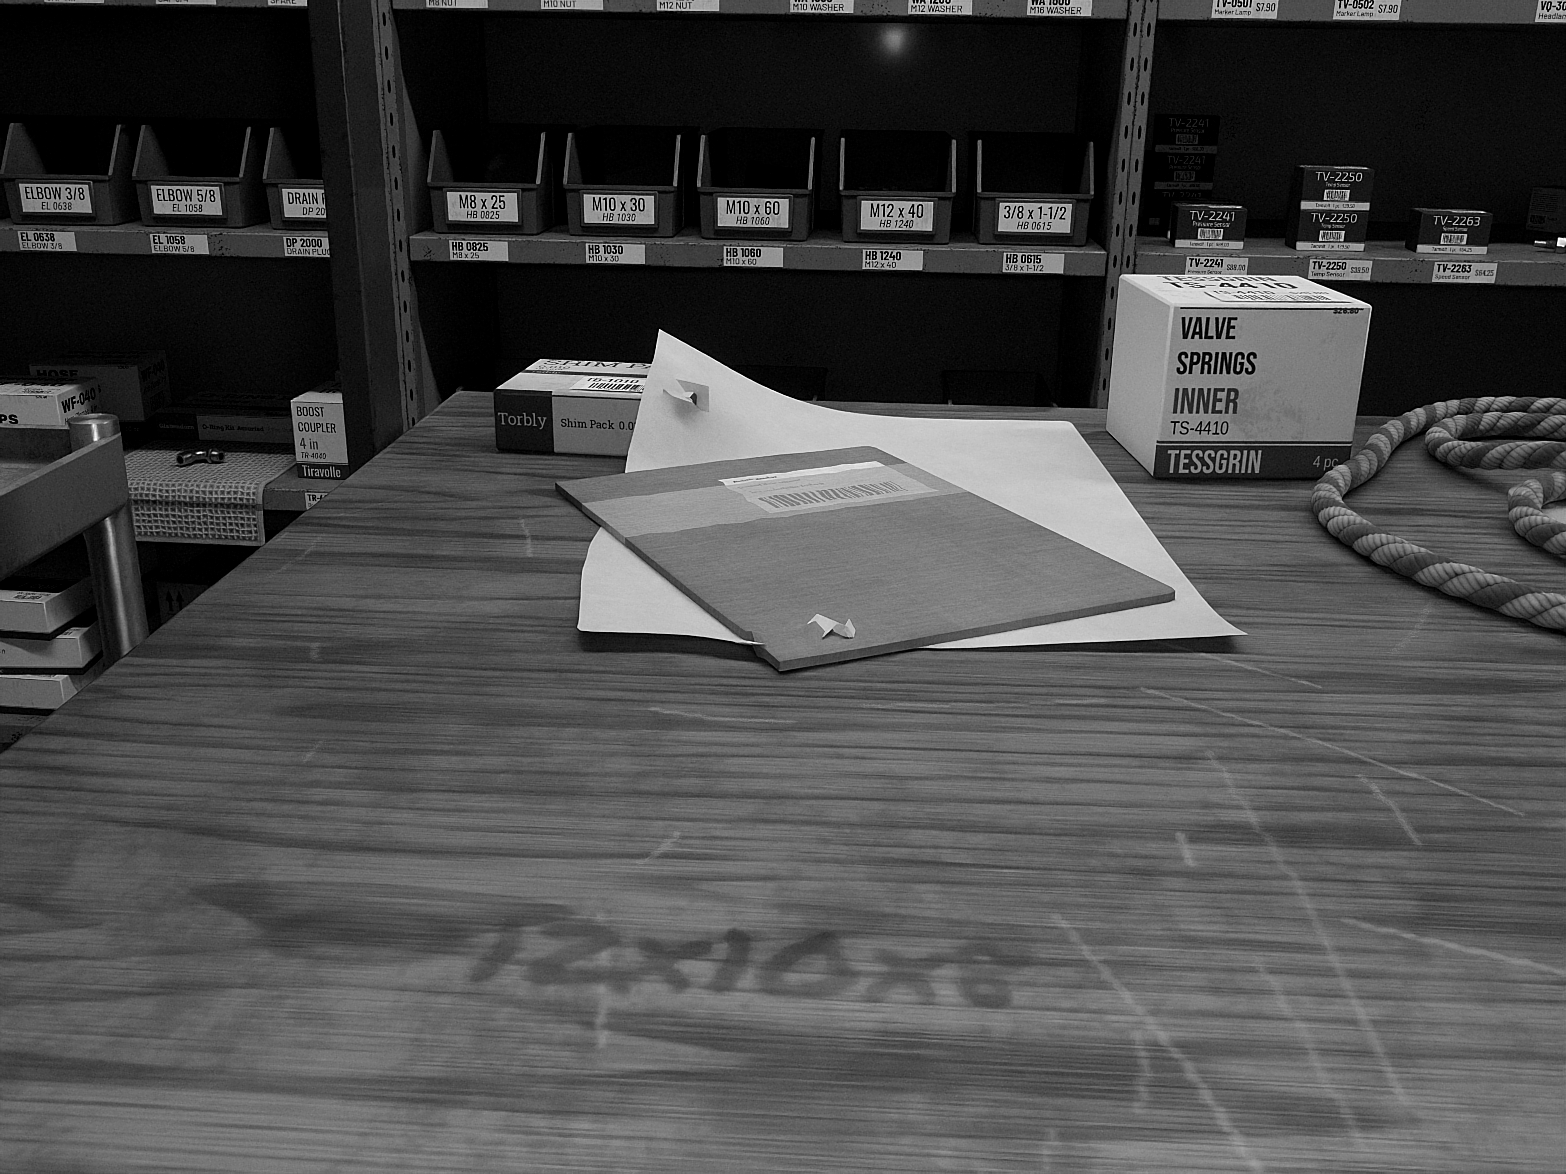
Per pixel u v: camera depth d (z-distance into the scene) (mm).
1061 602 483
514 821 350
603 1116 254
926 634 455
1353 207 1859
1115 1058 271
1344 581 518
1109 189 1897
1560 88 2155
